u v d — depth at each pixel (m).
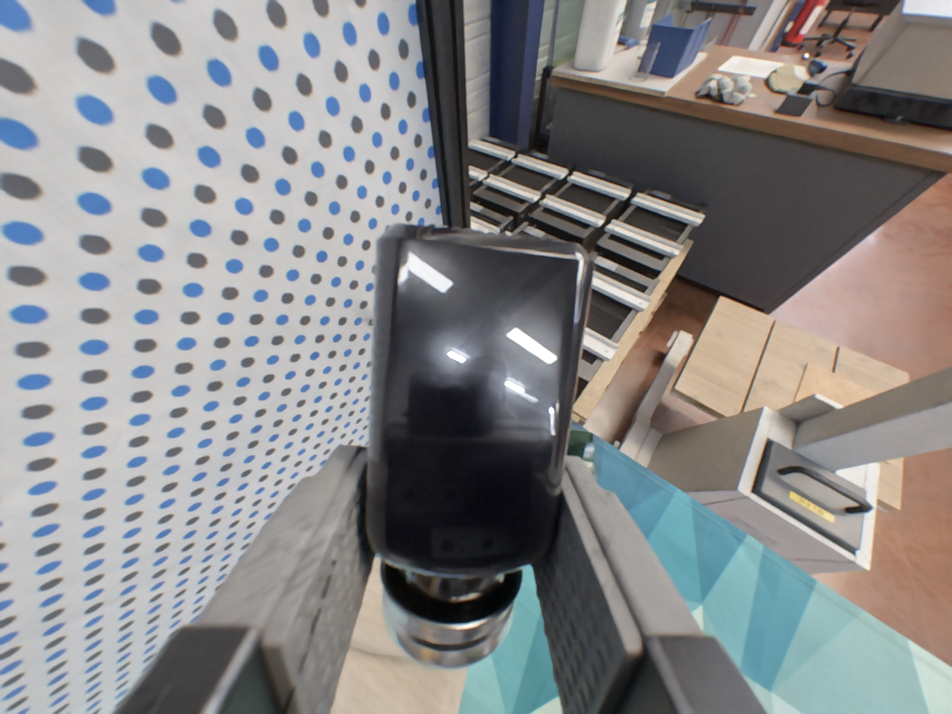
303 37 0.133
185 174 0.127
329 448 0.320
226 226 0.147
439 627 0.069
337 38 0.143
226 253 0.153
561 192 1.208
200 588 0.275
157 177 0.121
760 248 1.190
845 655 0.280
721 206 1.178
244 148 0.137
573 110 1.273
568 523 0.064
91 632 0.209
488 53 1.619
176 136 0.119
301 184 0.164
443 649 0.071
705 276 1.389
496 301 0.056
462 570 0.065
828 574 0.921
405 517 0.062
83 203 0.110
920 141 0.825
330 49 0.143
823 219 1.028
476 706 0.270
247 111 0.132
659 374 1.155
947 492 1.030
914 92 0.839
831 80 1.077
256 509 0.278
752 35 2.050
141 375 0.152
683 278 1.611
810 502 0.555
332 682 0.057
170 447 0.184
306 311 0.209
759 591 0.307
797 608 0.299
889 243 1.708
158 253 0.133
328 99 0.153
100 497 0.167
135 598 0.223
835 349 0.885
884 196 0.914
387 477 0.060
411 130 0.199
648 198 1.147
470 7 1.405
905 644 0.283
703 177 1.153
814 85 0.884
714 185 1.148
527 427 0.061
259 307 0.181
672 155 1.167
